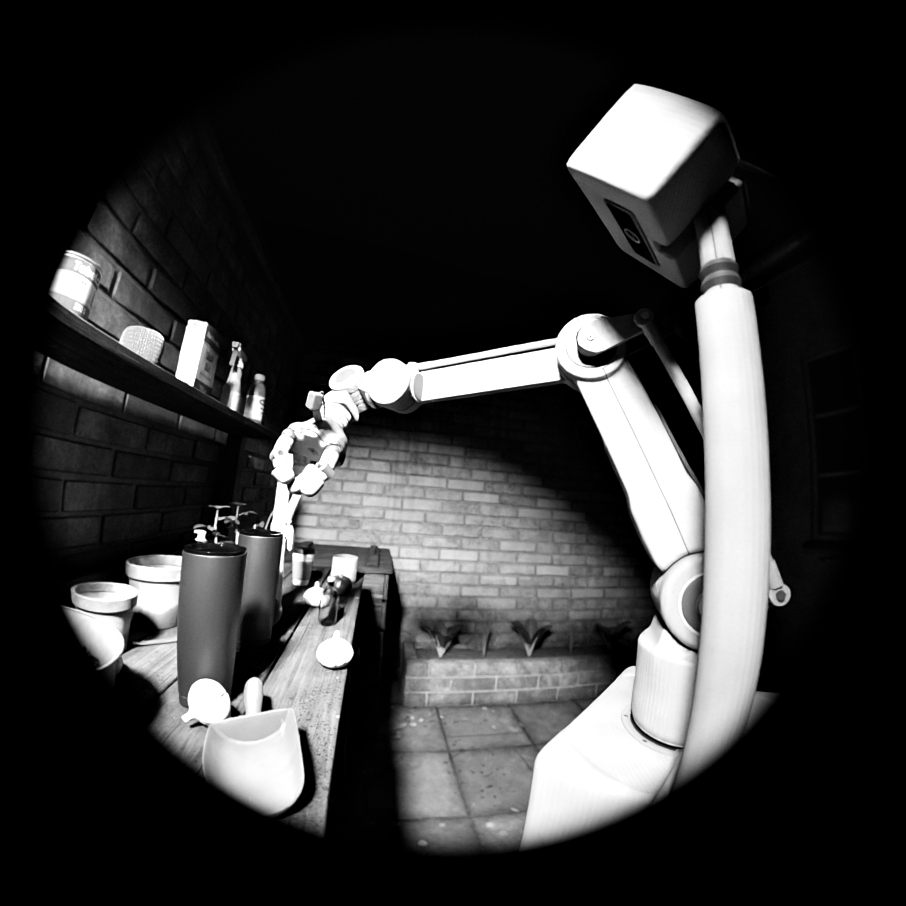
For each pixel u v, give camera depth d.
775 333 2.161
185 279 0.911
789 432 2.028
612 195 0.342
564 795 0.336
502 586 2.285
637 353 4.167
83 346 0.428
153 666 0.470
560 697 1.940
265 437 1.300
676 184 0.296
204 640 0.404
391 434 2.295
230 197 1.026
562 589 2.344
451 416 2.383
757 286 2.210
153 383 0.614
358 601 0.960
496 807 1.123
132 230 0.662
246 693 0.402
